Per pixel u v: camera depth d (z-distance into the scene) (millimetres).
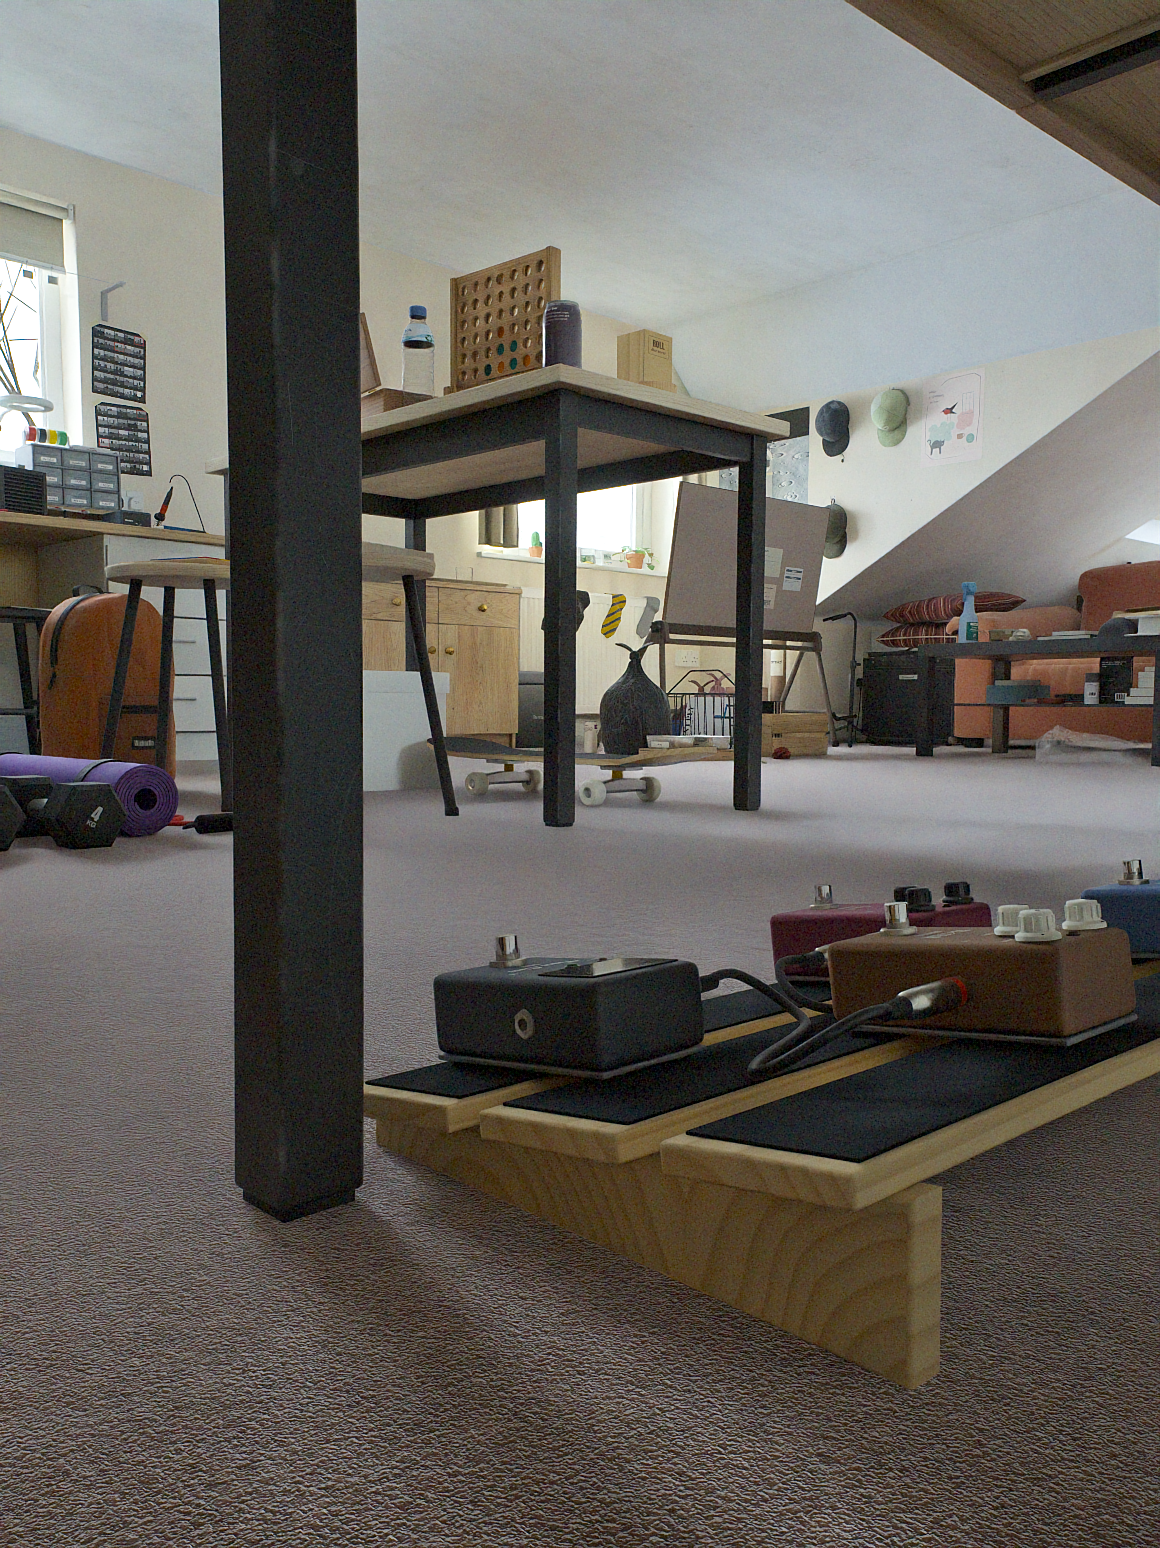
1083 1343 421
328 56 494
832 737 6143
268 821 501
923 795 2904
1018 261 5239
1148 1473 353
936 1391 390
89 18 3671
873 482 6102
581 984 530
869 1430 369
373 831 2018
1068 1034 515
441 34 3715
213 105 4174
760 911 1273
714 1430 368
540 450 2576
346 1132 523
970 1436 368
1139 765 4435
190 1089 682
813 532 5969
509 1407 379
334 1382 392
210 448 4914
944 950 550
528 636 5964
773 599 5869
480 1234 498
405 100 4115
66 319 4628
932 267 5462
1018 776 3703
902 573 6372
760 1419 374
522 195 4858
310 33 488
